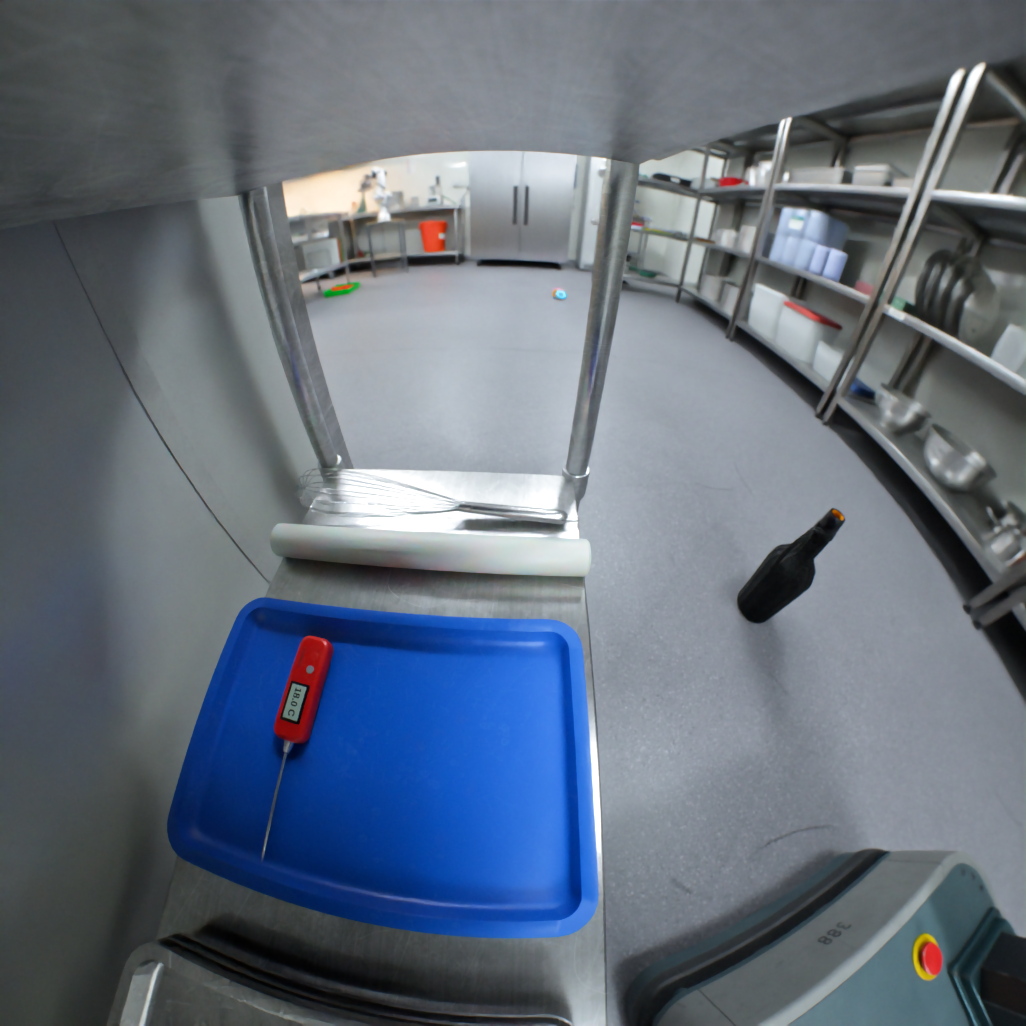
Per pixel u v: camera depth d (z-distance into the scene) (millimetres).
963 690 477
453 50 63
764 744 496
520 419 1222
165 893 152
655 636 672
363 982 128
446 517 520
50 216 70
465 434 1143
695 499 972
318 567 442
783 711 538
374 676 321
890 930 121
